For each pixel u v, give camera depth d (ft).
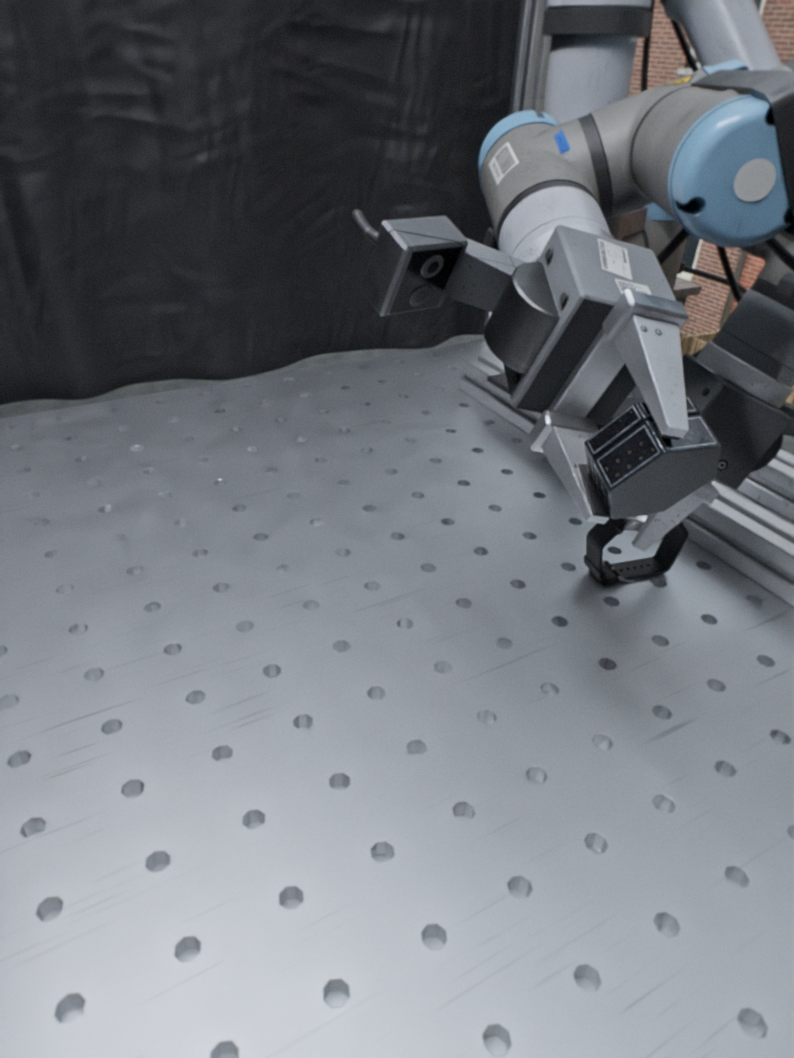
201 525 2.118
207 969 1.128
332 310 3.179
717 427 1.675
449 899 1.236
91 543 2.022
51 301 2.562
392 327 3.307
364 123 2.841
